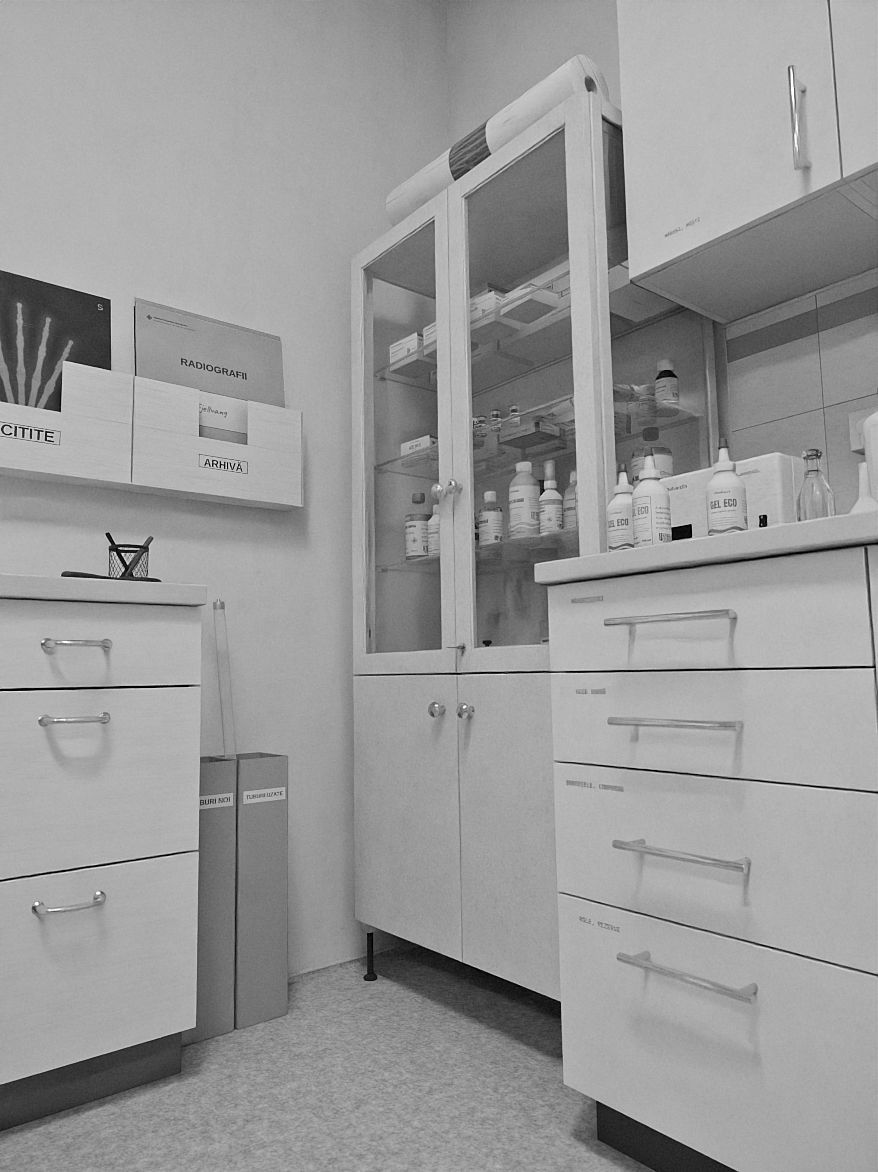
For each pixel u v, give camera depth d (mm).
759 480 1320
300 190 2178
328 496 2142
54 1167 1223
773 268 1507
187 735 1508
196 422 1849
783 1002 982
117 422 1736
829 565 968
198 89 2015
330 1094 1423
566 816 1264
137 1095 1431
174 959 1454
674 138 1480
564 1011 1245
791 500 1311
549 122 1595
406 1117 1345
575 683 1264
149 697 1470
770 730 1014
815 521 960
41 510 1694
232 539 1958
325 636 2096
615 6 2045
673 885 1109
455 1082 1457
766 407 1660
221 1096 1422
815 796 966
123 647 1450
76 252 1790
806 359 1600
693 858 1039
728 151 1392
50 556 1697
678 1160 1159
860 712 932
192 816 1499
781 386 1637
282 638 2018
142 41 1934
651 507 1236
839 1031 930
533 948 1508
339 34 2312
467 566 1712
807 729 978
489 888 1607
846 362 1539
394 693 1888
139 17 1935
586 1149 1246
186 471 1823
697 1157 1136
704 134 1431
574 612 1274
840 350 1549
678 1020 1092
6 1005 1284
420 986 1909
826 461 1558
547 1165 1207
